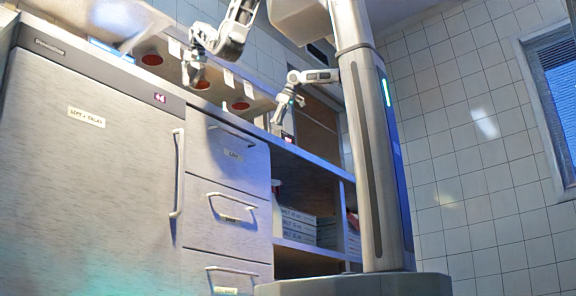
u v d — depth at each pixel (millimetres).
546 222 2531
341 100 4046
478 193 3020
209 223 1465
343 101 4069
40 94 1207
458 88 3425
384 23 4107
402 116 3778
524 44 3042
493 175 2968
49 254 1068
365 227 1087
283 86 3444
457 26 3587
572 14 1125
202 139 1578
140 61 2748
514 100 3001
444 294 906
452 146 3318
